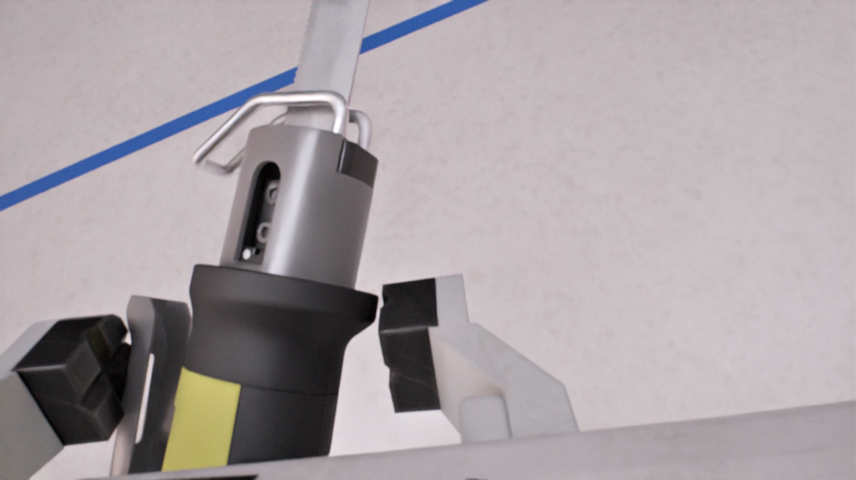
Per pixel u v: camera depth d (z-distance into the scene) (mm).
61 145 398
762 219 283
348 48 105
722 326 264
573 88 338
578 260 291
